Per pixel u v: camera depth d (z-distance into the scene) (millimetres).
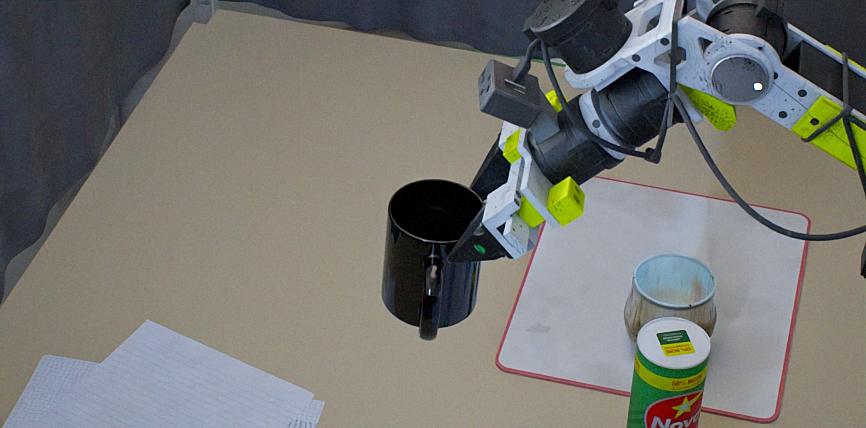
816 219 2069
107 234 2022
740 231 2044
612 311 1936
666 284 1896
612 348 1892
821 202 2093
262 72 2269
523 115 1377
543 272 1983
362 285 1966
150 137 2161
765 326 1923
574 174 1405
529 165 1396
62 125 2029
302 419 1809
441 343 1898
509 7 2264
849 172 2138
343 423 1806
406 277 1465
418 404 1829
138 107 2207
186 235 2024
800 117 1338
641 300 1825
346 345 1893
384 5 2330
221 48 2308
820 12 2160
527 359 1877
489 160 1496
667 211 2068
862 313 1947
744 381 1858
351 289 1960
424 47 2319
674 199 2085
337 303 1943
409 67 2284
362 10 2327
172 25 2327
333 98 2229
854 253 2024
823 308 1952
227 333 1903
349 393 1839
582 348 1891
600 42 1343
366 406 1825
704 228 2046
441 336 1906
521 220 1379
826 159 2156
